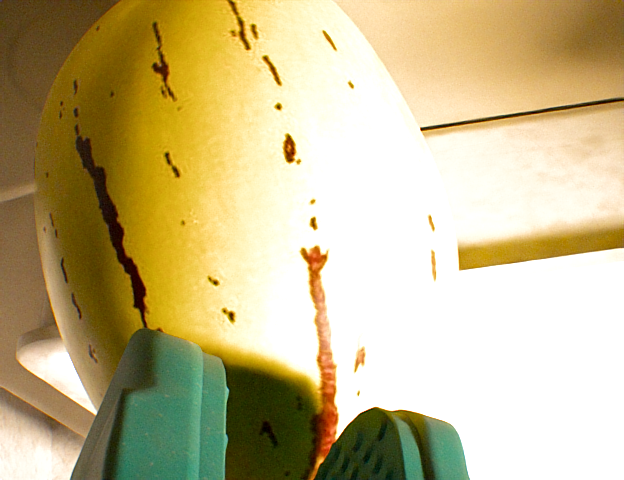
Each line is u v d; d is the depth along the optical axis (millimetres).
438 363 190
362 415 158
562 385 462
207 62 176
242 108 173
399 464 141
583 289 365
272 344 169
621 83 258
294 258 168
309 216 169
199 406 132
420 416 150
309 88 177
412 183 182
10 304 361
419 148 189
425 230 182
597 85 258
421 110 265
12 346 397
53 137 187
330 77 181
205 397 135
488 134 265
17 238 316
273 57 178
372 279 173
